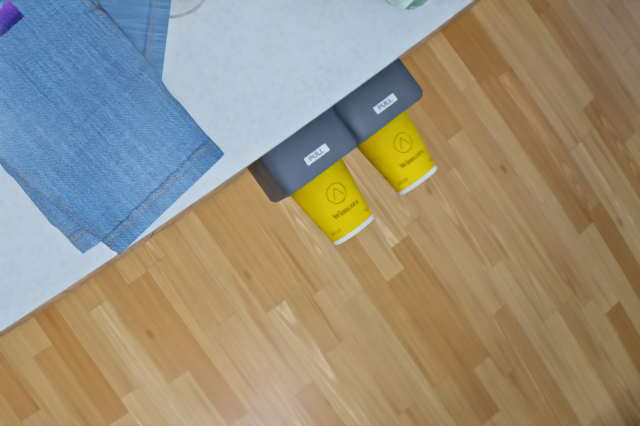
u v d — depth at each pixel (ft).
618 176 5.513
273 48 2.739
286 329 5.296
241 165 2.649
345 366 5.233
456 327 5.281
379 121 2.862
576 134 5.590
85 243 2.584
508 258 5.387
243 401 5.186
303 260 5.402
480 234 5.429
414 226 5.448
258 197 5.500
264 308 5.330
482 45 5.746
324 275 5.377
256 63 2.727
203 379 5.222
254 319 5.313
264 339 5.282
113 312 5.327
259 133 2.673
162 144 2.612
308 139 2.848
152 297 5.350
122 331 5.298
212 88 2.707
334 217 2.891
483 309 5.307
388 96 2.881
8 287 2.560
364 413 5.155
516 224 5.442
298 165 2.827
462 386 5.183
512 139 5.584
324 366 5.235
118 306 5.336
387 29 2.755
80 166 2.626
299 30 2.753
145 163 2.622
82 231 2.592
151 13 2.747
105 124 2.639
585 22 5.793
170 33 2.750
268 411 5.168
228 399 5.190
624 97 5.655
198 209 5.483
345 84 2.710
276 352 5.261
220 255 5.412
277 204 5.489
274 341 5.278
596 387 5.148
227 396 5.195
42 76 2.683
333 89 2.707
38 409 5.174
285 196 2.890
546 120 5.615
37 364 5.245
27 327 5.302
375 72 2.721
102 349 5.270
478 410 5.139
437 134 5.595
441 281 5.358
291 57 2.732
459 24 5.782
